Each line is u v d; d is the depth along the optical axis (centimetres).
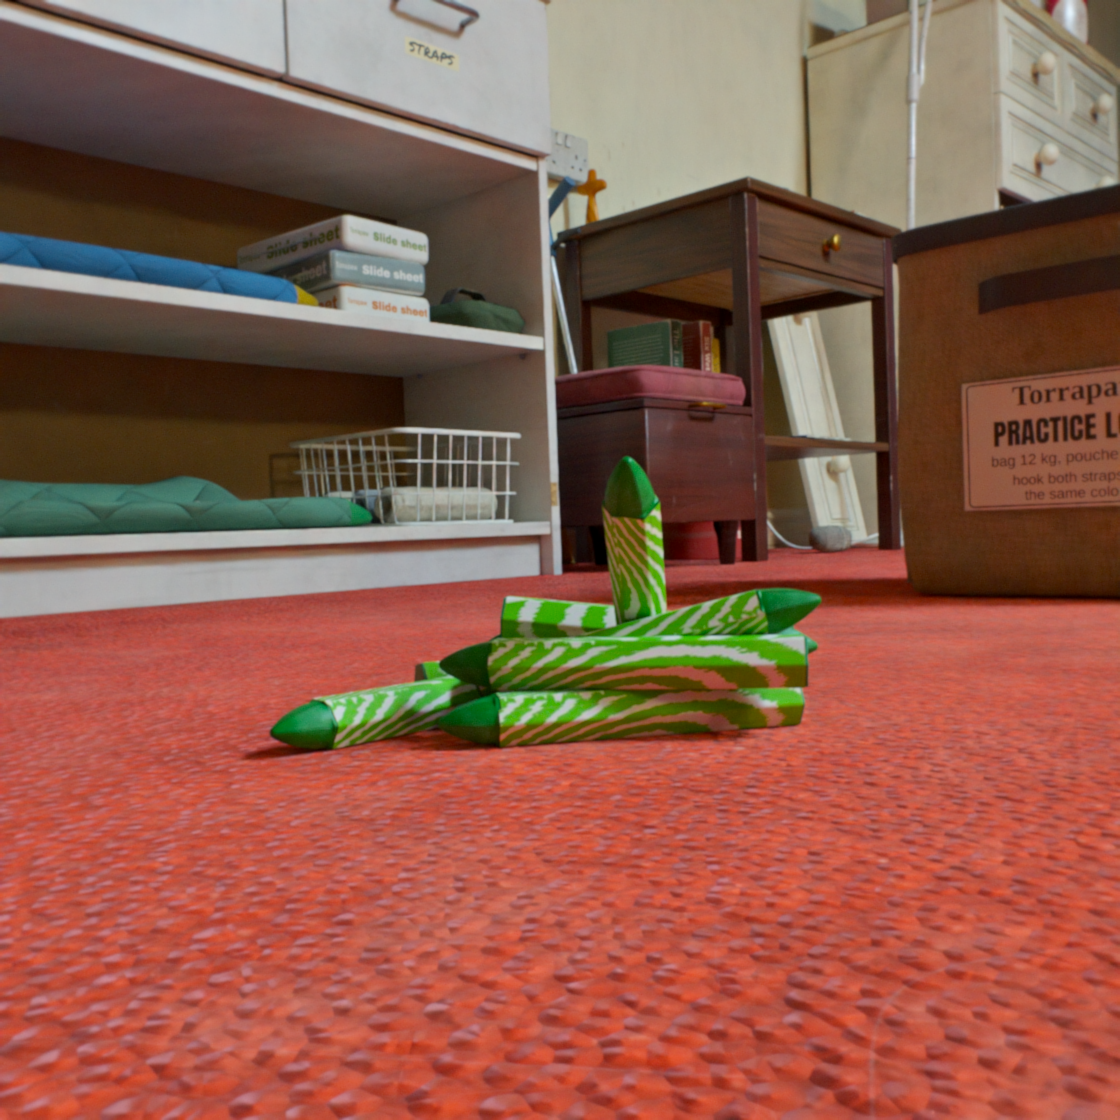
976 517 88.5
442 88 146.8
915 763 30.9
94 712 45.9
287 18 130.1
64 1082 14.3
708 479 169.3
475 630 77.2
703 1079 13.8
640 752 33.7
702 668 35.0
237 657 65.3
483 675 36.3
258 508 130.7
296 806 28.6
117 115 134.9
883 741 34.0
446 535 148.9
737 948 18.0
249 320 132.3
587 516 167.2
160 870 23.4
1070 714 37.3
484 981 17.0
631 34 233.0
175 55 122.0
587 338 212.3
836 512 259.4
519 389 166.3
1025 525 86.0
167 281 124.1
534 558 163.7
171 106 132.8
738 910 19.7
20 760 36.2
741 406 186.3
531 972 17.3
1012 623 68.2
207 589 126.5
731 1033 15.0
